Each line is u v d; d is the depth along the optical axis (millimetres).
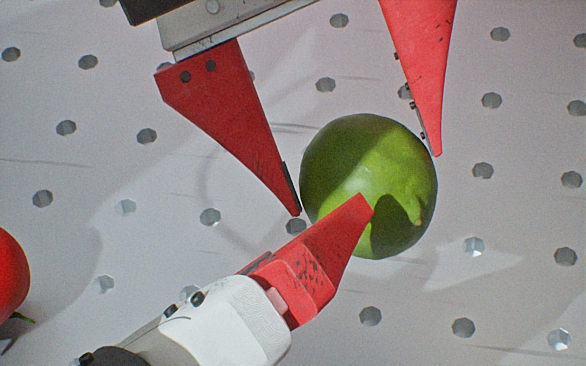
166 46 670
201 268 850
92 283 850
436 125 678
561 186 865
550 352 802
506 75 918
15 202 888
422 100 675
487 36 938
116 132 914
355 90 920
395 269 840
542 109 900
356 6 961
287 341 565
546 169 873
